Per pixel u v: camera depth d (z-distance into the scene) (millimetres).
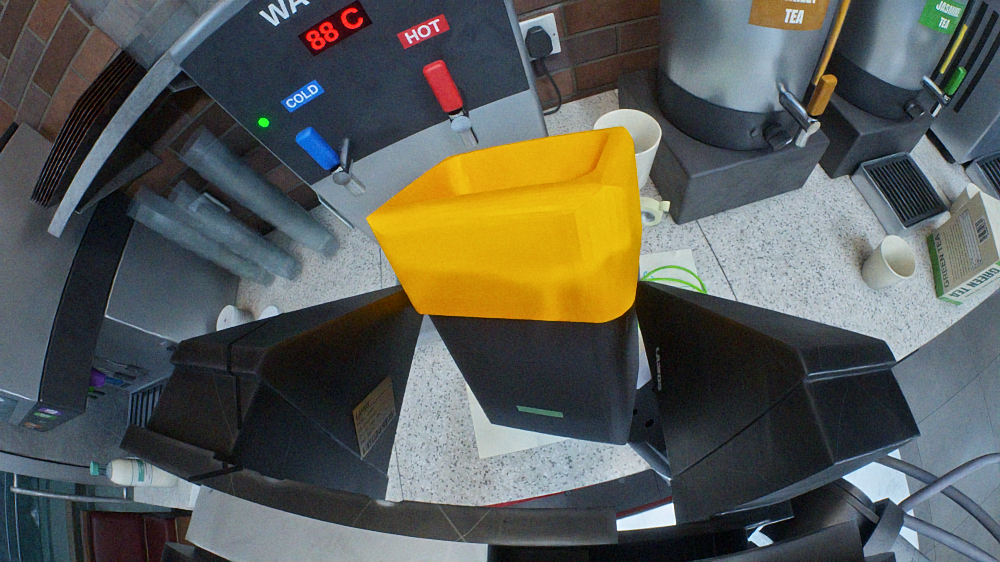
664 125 472
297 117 326
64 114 331
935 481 92
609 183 71
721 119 386
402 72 317
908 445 822
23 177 254
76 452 553
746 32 265
